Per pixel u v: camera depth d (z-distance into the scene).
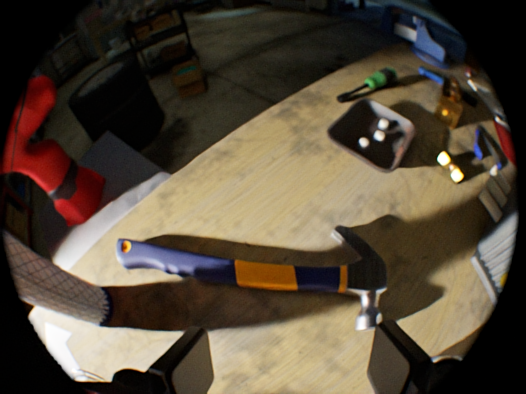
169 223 0.314
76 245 0.477
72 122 2.408
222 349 0.221
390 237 0.265
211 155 0.370
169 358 0.058
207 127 1.774
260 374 0.202
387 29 0.579
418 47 0.531
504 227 0.154
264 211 0.307
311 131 0.373
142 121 1.631
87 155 0.664
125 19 2.809
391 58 0.516
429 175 0.304
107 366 0.203
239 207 0.315
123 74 1.287
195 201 0.328
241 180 0.337
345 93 0.398
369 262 0.231
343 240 0.254
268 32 2.859
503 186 0.202
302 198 0.311
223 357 0.216
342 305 0.233
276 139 0.371
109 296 0.256
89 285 0.229
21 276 0.115
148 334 0.233
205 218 0.312
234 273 0.244
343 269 0.233
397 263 0.246
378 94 0.418
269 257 0.275
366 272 0.226
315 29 2.841
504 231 0.154
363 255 0.238
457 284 0.210
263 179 0.333
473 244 0.231
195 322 0.241
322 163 0.337
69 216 0.484
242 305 0.248
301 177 0.328
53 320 0.235
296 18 3.255
